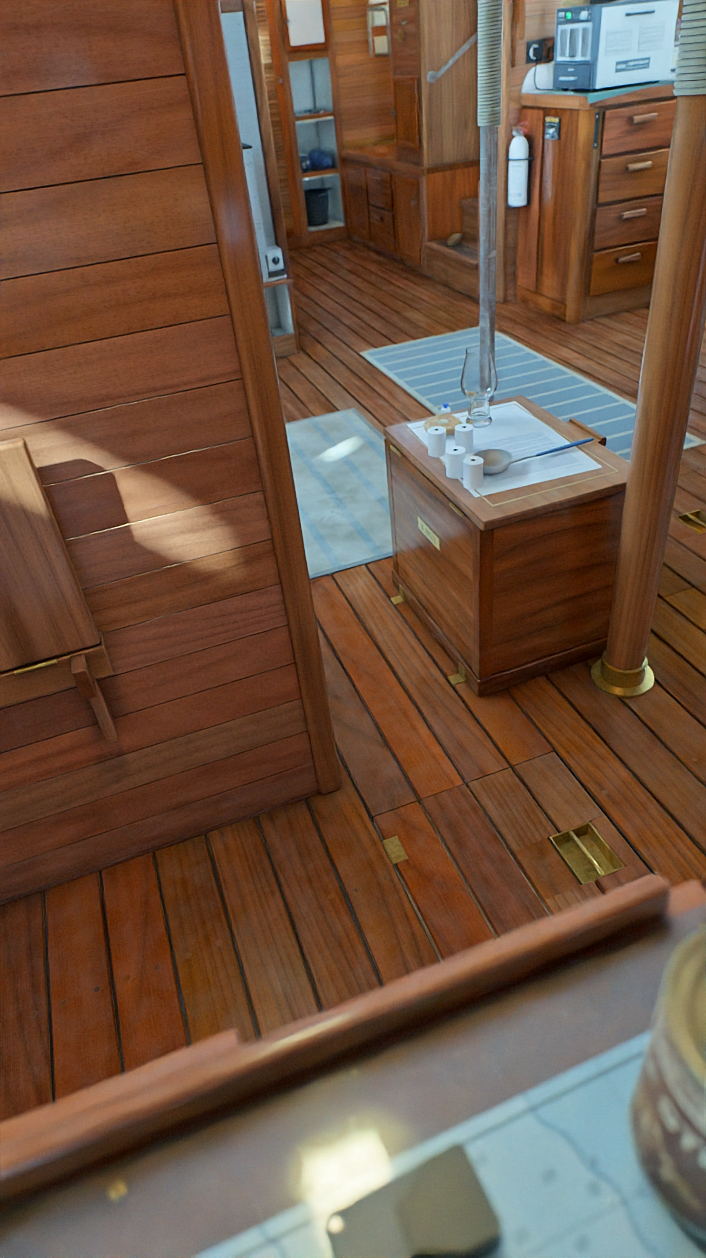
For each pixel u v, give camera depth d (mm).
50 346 987
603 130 3415
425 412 3186
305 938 1378
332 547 2409
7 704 1195
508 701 1805
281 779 1573
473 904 1401
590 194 3571
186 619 1283
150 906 1459
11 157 868
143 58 861
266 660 1391
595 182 3548
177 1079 361
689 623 1969
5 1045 1275
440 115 4426
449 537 1726
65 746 1338
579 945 413
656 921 432
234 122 915
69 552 1147
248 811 1591
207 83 884
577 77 3392
